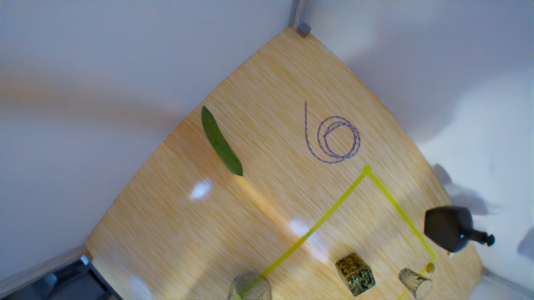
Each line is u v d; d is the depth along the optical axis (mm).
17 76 96
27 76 106
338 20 375
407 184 474
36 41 94
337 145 478
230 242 469
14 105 108
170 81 321
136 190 474
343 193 474
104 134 272
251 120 481
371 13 294
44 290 668
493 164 260
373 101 483
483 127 244
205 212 472
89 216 400
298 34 490
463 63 211
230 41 363
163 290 462
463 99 254
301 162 477
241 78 485
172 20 215
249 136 479
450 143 353
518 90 143
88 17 124
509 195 246
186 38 265
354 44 400
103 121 251
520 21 88
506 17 103
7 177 135
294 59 487
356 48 405
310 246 468
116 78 216
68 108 178
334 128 475
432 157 445
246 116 481
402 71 345
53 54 118
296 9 414
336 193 474
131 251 467
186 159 477
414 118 414
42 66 115
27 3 66
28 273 243
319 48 489
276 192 474
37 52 102
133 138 356
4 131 109
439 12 187
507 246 300
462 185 390
